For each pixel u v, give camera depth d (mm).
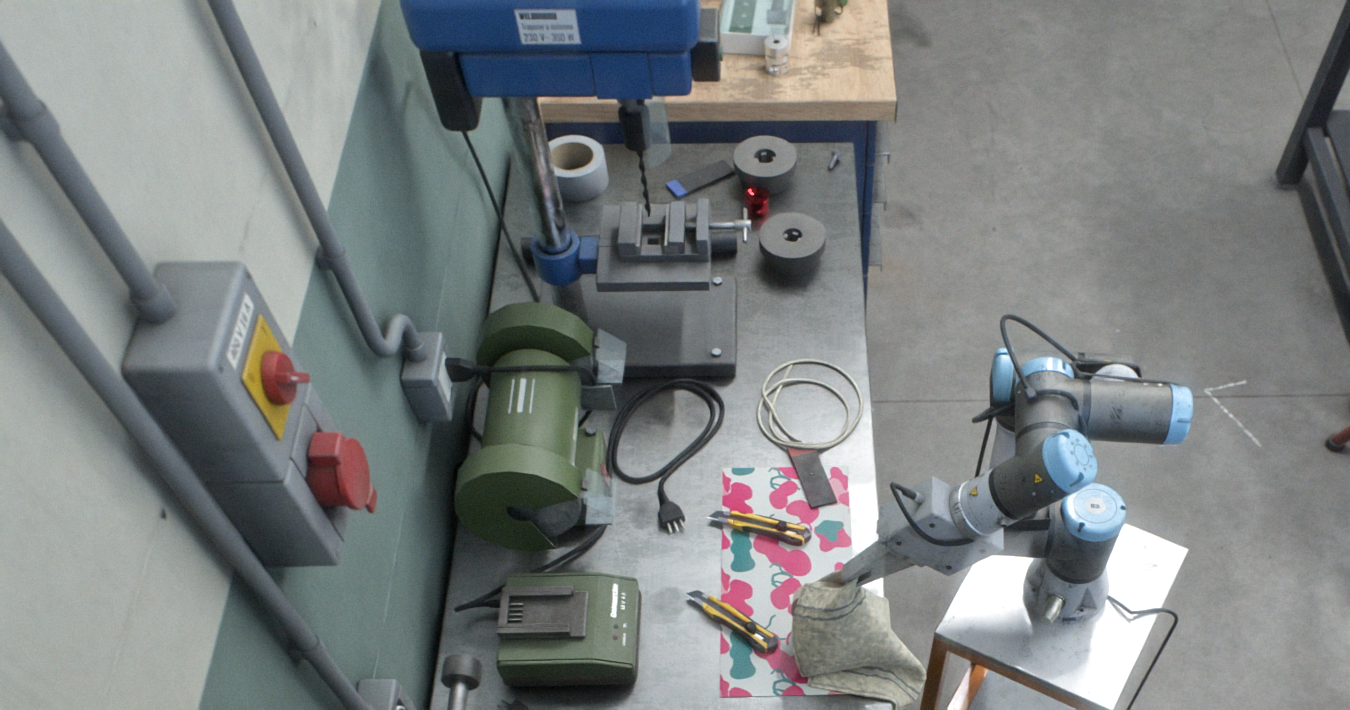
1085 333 3021
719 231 1889
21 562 727
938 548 1269
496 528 1505
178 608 912
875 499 1667
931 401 2899
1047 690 1662
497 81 1376
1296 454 2833
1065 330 3025
